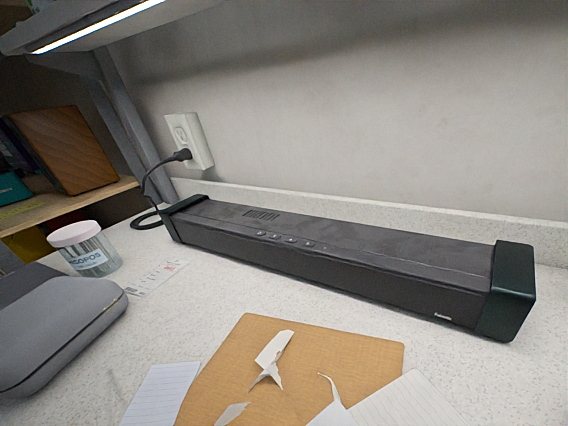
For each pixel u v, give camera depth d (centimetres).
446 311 28.6
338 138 43.9
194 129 56.9
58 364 29.8
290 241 36.4
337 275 34.3
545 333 27.6
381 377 25.5
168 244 53.6
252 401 25.1
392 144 40.1
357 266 31.5
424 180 40.8
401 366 26.2
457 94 32.7
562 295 31.4
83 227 43.8
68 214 113.6
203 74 49.9
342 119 41.7
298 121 45.7
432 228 40.9
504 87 30.2
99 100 61.8
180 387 27.4
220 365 28.7
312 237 36.9
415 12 30.3
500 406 22.6
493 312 25.5
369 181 45.6
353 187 47.9
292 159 51.1
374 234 35.6
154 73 56.0
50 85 80.3
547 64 27.6
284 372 27.0
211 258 47.3
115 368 30.5
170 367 29.6
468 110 33.1
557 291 31.9
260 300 36.9
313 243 35.3
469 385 24.3
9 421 26.8
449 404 23.1
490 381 24.4
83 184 68.3
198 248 50.8
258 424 23.3
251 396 25.5
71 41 42.1
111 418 25.8
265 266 41.9
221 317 35.1
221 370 28.2
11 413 27.5
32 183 86.0
